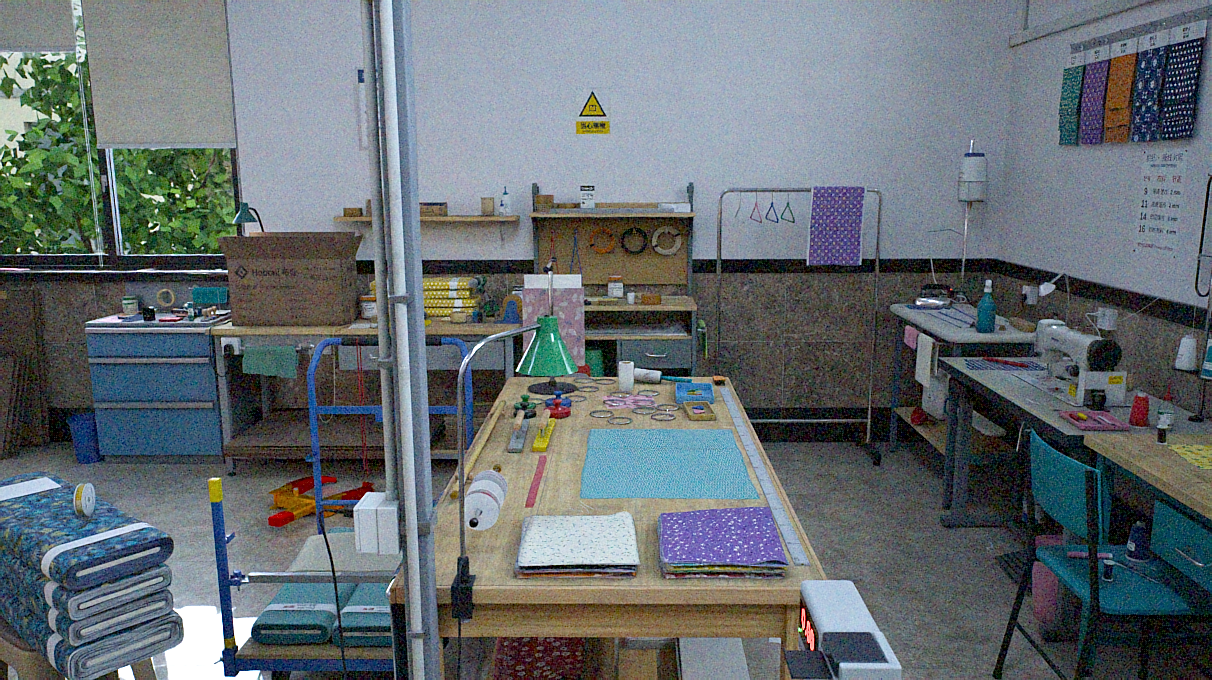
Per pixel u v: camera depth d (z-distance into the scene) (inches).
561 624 70.60
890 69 194.77
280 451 182.29
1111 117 152.00
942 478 185.12
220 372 184.17
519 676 96.18
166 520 164.50
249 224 203.01
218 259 209.05
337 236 191.77
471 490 75.37
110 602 79.64
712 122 197.39
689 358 190.24
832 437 209.57
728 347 206.06
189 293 204.43
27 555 81.02
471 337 182.28
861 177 199.20
